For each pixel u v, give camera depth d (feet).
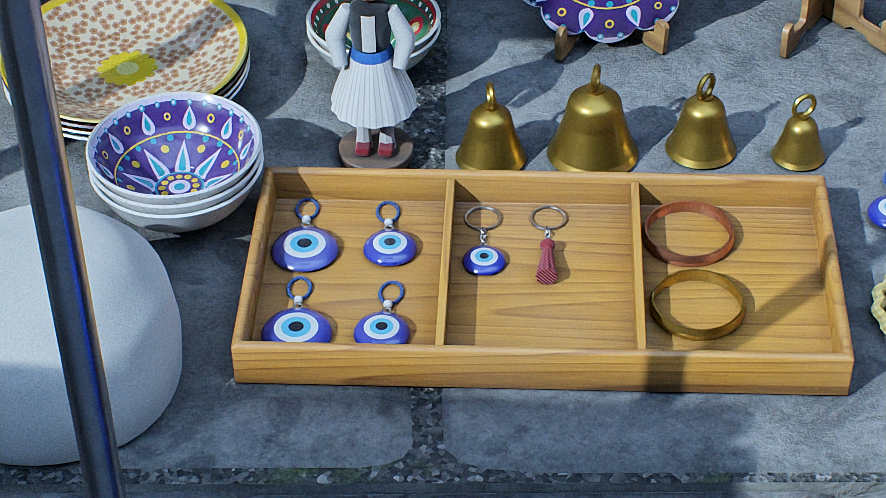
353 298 4.682
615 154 5.037
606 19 5.425
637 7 5.417
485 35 5.568
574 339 4.561
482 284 4.711
